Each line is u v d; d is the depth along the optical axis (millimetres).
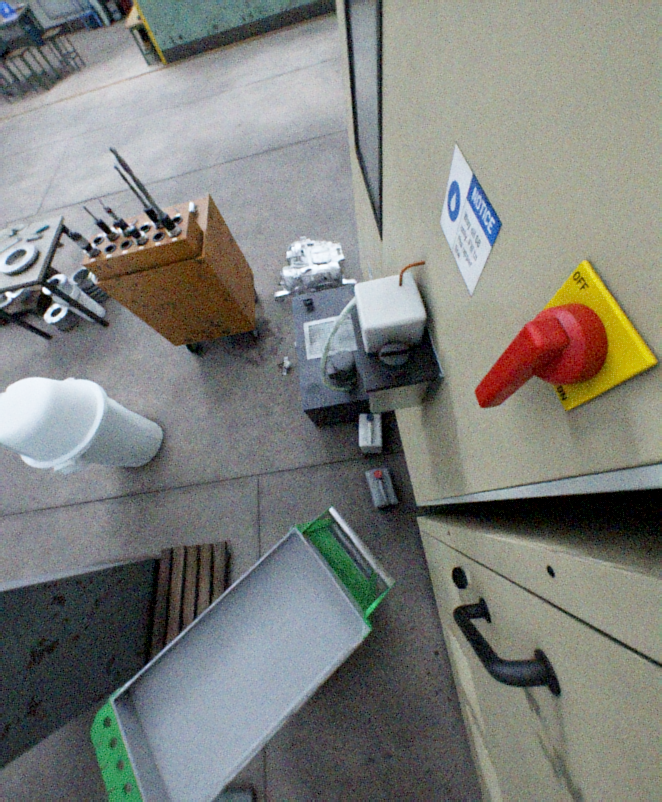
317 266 2027
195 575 1546
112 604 1326
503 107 208
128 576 1431
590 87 142
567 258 176
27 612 1020
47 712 1023
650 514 389
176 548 1616
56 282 2589
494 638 470
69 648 1125
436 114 319
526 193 201
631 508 484
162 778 751
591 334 156
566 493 220
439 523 762
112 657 1281
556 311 170
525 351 172
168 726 791
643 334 139
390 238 696
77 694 1123
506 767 547
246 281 1996
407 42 363
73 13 6067
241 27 4421
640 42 118
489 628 487
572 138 158
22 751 941
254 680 800
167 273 1477
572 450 204
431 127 339
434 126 330
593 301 159
